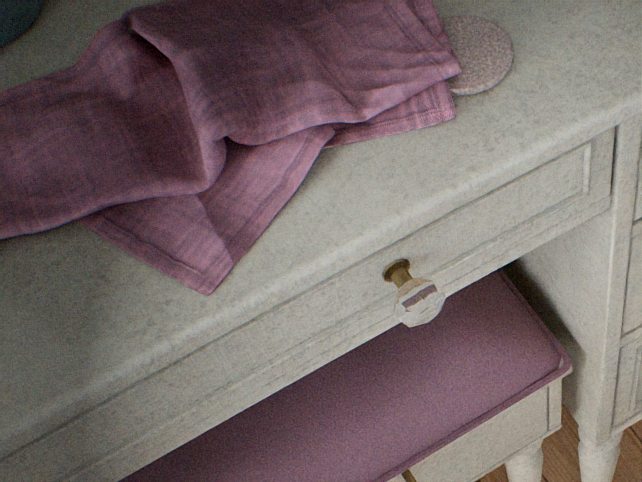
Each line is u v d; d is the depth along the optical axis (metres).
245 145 0.584
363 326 0.665
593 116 0.600
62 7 0.635
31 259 0.559
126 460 0.628
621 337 0.894
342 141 0.589
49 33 0.626
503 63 0.610
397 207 0.572
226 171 0.580
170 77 0.601
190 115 0.553
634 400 1.008
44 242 0.563
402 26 0.615
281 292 0.558
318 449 0.851
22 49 0.621
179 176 0.571
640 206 0.745
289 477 0.845
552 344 0.925
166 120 0.592
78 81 0.608
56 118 0.583
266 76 0.587
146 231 0.563
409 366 0.877
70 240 0.564
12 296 0.549
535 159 0.595
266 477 0.840
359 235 0.565
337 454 0.855
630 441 1.352
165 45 0.568
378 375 0.872
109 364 0.533
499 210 0.653
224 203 0.571
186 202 0.571
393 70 0.600
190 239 0.560
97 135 0.577
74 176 0.571
